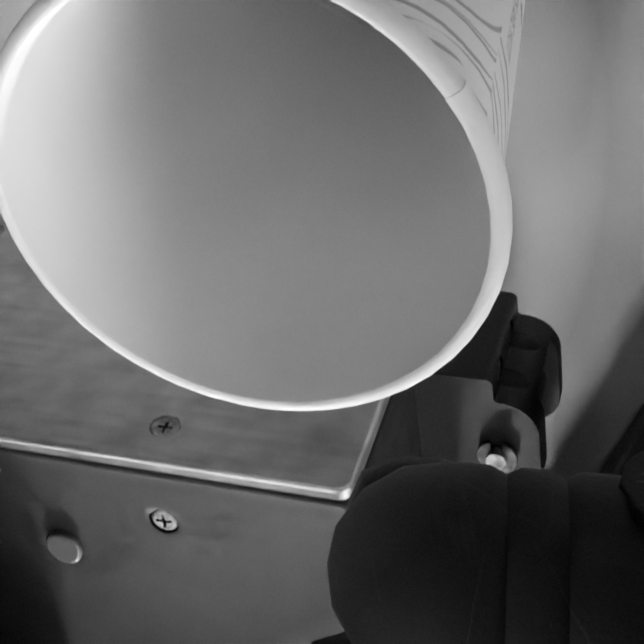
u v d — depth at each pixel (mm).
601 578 80
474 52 209
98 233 250
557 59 304
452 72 192
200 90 280
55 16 222
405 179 266
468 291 215
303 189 273
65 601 303
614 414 343
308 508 261
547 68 305
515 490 84
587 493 83
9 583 308
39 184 241
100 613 300
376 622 84
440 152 265
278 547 269
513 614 81
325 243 260
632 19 293
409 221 254
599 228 320
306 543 265
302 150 281
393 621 83
